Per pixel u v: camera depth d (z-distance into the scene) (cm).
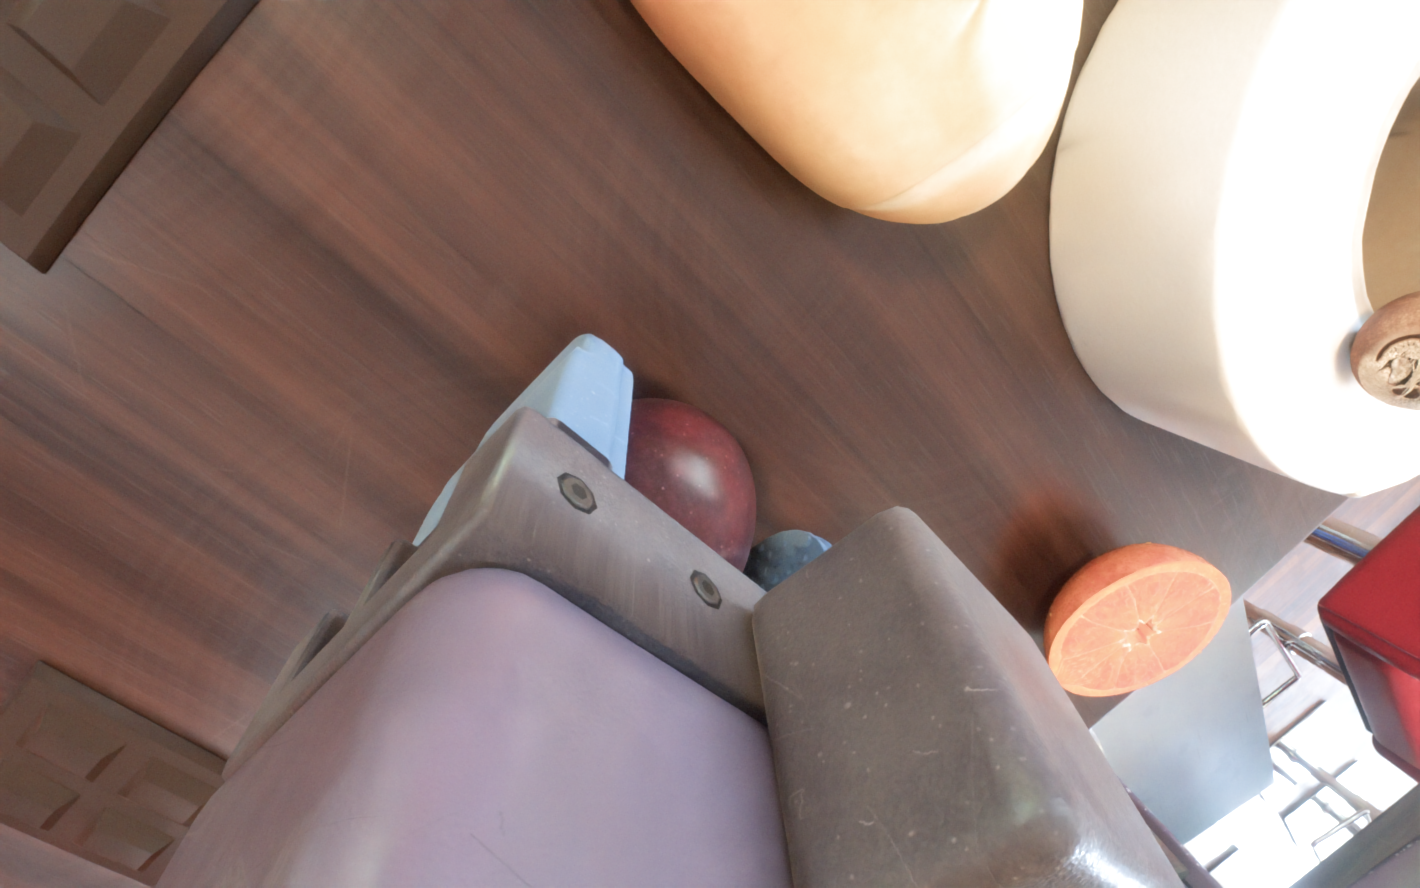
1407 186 16.5
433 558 5.0
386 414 15.2
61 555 14.8
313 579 16.4
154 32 11.1
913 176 11.1
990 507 19.7
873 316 16.6
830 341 16.7
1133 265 14.1
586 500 5.9
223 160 12.5
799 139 11.3
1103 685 20.9
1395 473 15.4
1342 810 253.9
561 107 13.4
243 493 15.2
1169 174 12.6
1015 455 19.2
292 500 15.5
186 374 13.9
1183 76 12.2
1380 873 27.4
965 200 11.8
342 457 15.4
